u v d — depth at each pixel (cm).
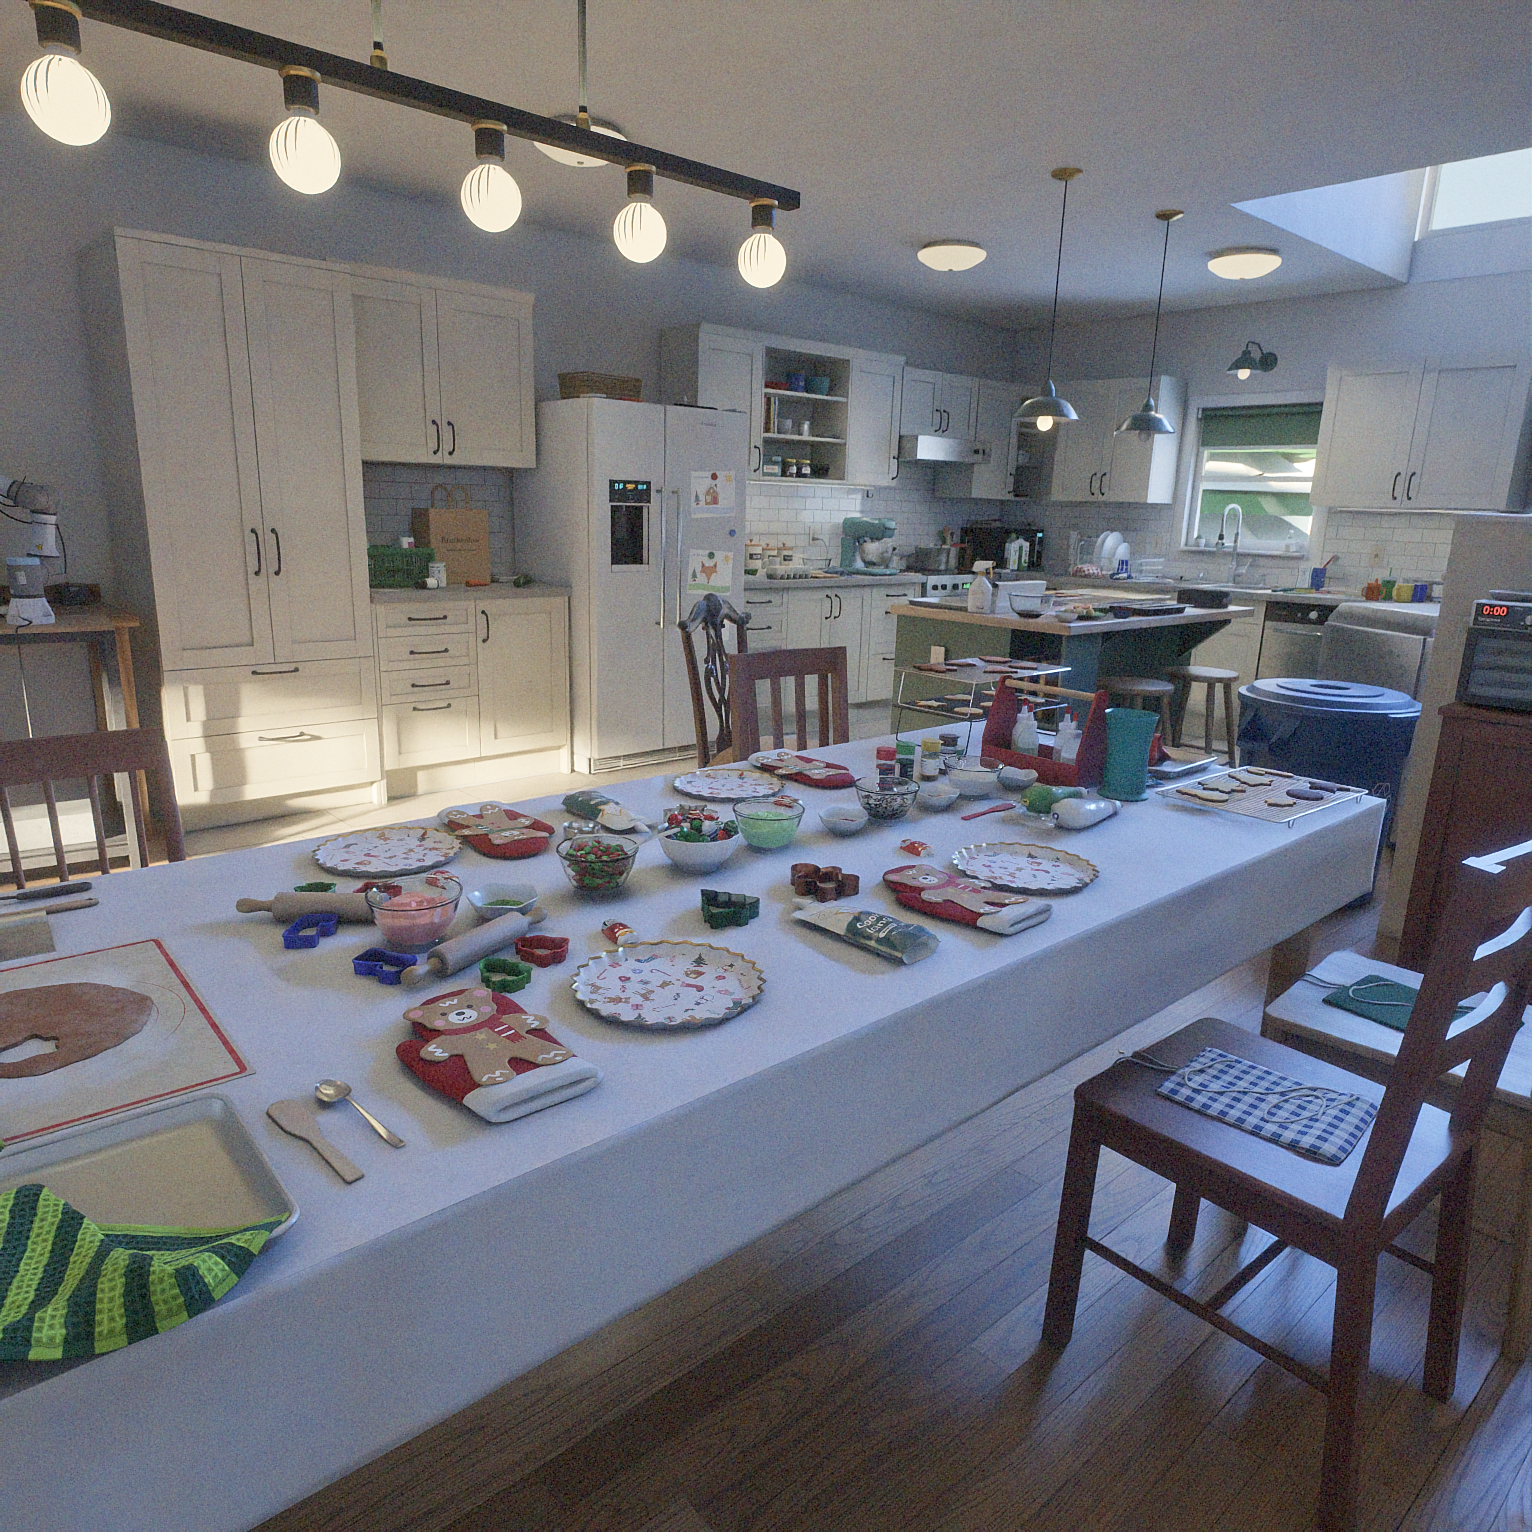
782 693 612.1
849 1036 116.5
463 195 145.0
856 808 190.1
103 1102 98.7
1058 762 221.8
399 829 178.8
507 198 144.7
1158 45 300.8
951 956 137.0
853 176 428.4
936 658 449.2
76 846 353.9
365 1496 144.3
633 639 512.3
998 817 199.8
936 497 756.6
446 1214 85.9
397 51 320.6
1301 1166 146.7
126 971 125.4
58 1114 96.6
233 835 417.4
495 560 541.1
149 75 345.2
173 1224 82.7
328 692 439.2
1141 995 162.9
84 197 400.5
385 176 447.6
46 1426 68.6
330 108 370.0
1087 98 340.8
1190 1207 195.3
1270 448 661.3
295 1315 78.8
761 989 123.2
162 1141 93.1
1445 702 319.0
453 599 463.0
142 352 371.5
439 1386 88.9
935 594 679.0
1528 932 137.3
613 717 513.8
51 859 348.0
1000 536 750.6
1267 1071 170.7
